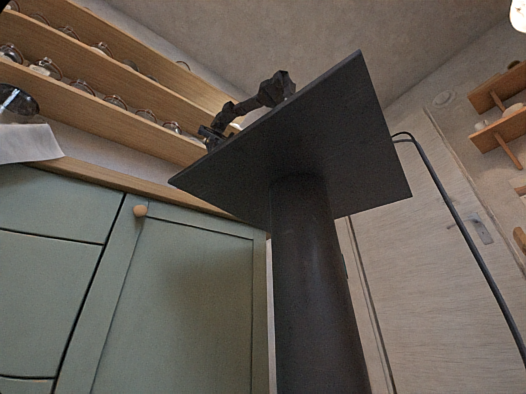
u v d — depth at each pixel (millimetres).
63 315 426
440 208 1416
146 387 455
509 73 1277
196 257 627
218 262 659
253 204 582
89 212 522
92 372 416
